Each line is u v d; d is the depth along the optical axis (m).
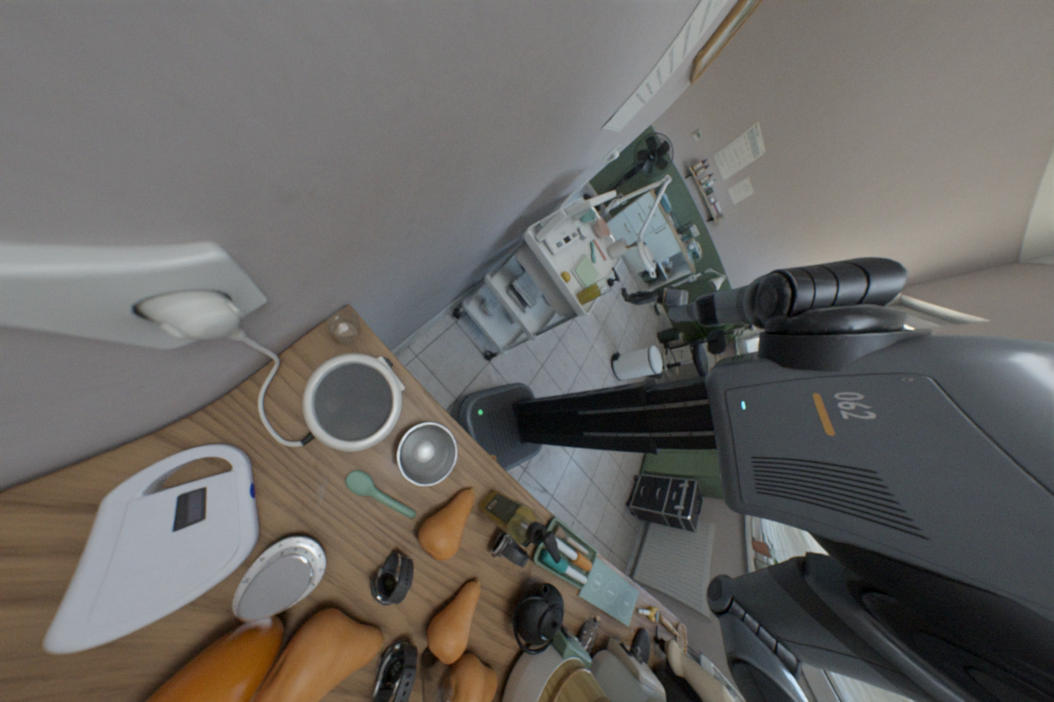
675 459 1.992
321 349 0.312
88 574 0.173
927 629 0.236
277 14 0.082
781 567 0.329
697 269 2.893
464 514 0.344
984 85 1.465
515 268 1.132
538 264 0.837
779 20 1.525
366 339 0.354
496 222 0.619
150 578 0.180
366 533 0.291
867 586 0.255
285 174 0.119
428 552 0.300
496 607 0.366
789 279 0.260
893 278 0.220
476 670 0.279
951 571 0.213
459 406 1.138
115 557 0.176
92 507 0.183
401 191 0.230
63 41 0.073
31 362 0.121
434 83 0.139
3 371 0.121
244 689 0.176
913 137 1.565
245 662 0.178
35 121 0.078
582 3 0.164
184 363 0.165
